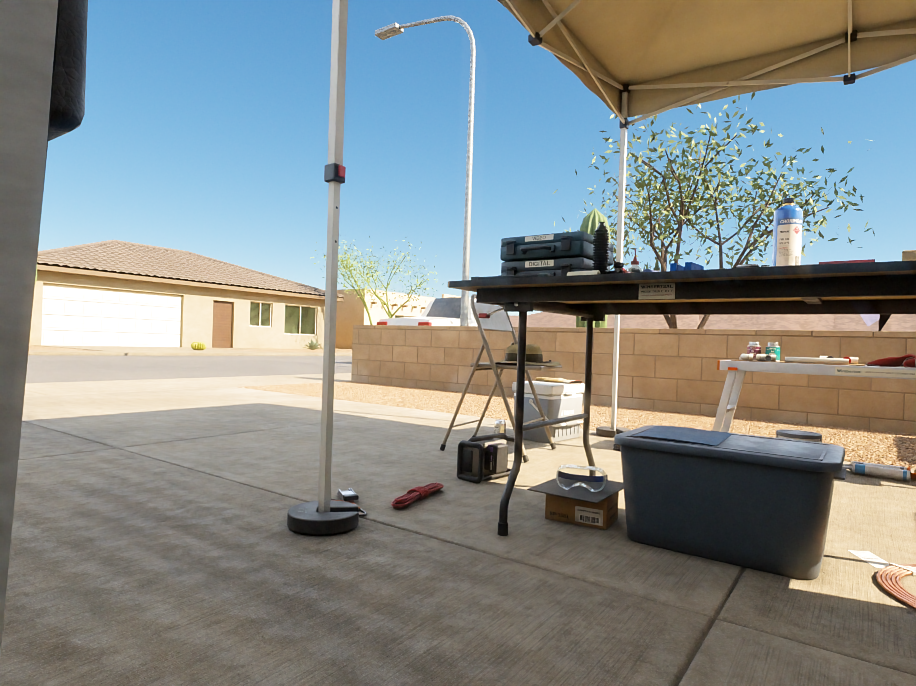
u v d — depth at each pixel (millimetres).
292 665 967
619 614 1192
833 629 1157
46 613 1116
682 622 1166
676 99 3460
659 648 1061
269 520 1726
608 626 1139
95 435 3035
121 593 1212
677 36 3209
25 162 119
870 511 2049
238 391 5694
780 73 3146
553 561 1473
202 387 5996
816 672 998
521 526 1749
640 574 1407
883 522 1918
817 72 3041
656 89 3532
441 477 2349
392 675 947
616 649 1053
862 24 2884
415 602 1215
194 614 1131
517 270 1889
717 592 1317
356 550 1504
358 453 2788
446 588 1290
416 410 4610
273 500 1938
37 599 1172
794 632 1139
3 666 936
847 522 1905
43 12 120
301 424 3661
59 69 132
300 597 1221
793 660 1035
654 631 1125
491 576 1365
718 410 2963
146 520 1688
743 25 3036
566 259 1788
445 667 976
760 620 1186
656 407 5275
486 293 1731
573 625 1138
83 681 903
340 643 1042
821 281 1235
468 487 2201
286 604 1187
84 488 2009
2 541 117
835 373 2658
